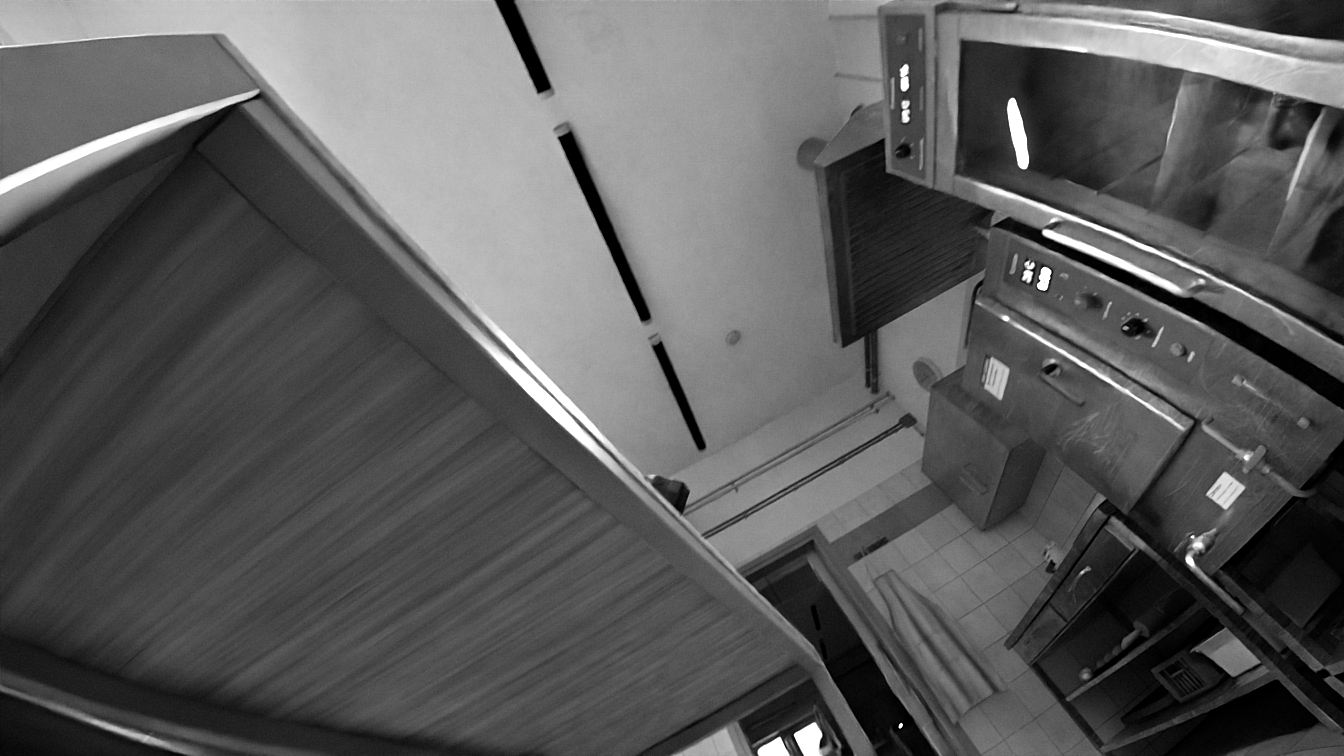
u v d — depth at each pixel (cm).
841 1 223.9
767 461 382.0
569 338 297.6
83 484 22.4
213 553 28.1
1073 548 160.1
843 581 303.2
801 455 381.1
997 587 268.0
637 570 45.9
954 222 198.9
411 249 22.5
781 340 361.8
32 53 7.1
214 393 22.7
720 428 396.6
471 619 41.5
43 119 6.9
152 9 144.8
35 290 15.0
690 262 295.6
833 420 393.5
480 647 44.8
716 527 360.5
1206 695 131.7
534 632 46.3
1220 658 124.1
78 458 21.6
